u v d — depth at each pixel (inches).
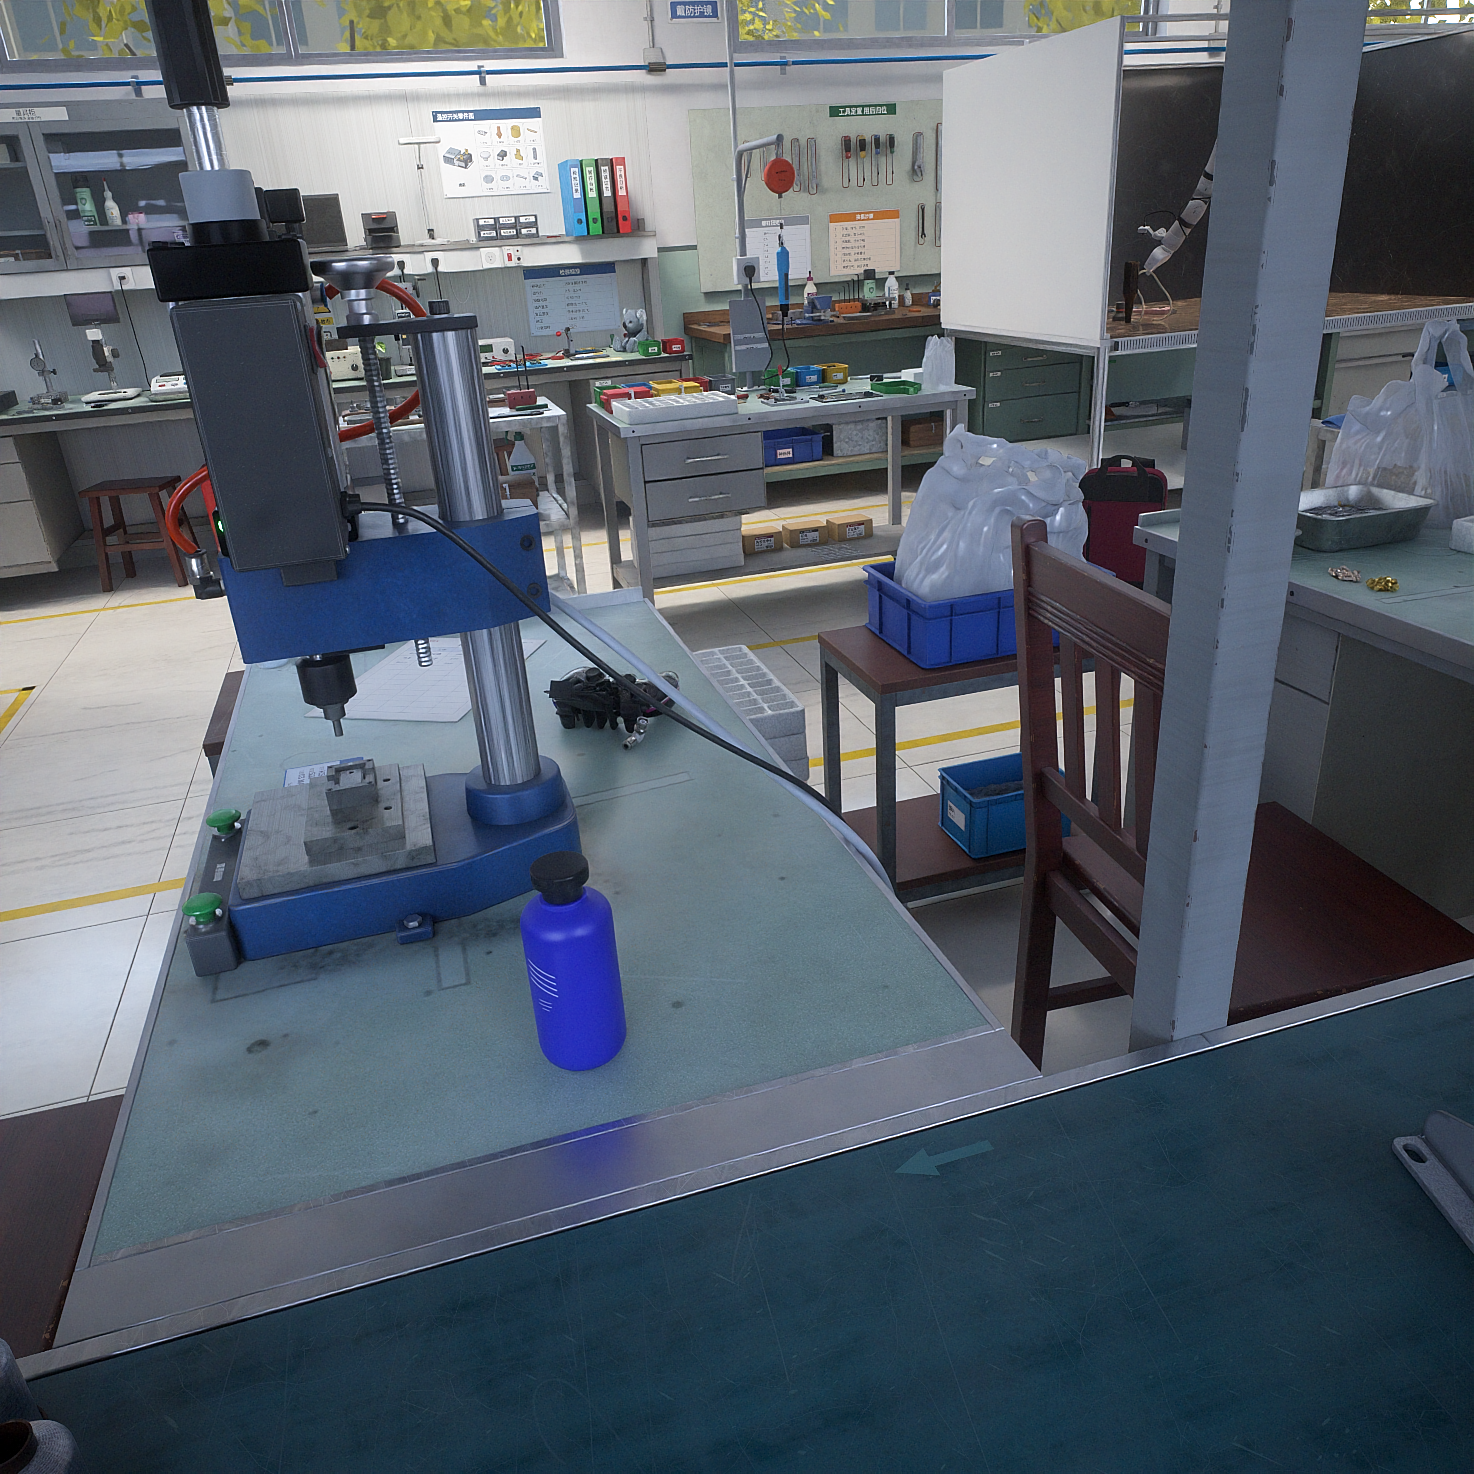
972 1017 32.03
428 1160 28.30
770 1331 23.31
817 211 227.47
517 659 38.75
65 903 99.51
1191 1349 22.37
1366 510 73.96
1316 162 22.29
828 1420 21.50
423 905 37.79
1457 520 69.39
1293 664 70.15
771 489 239.02
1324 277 23.29
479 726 39.43
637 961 35.52
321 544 30.47
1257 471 24.57
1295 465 24.80
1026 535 54.86
